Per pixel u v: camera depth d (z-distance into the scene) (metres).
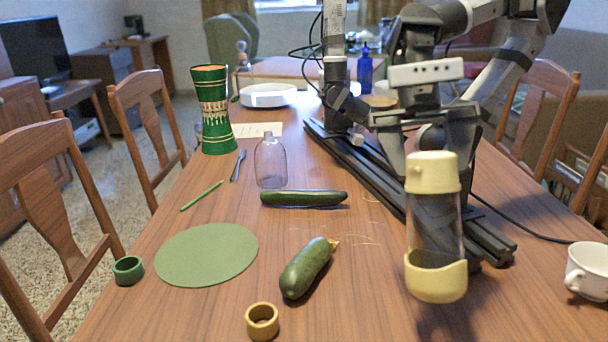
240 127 1.348
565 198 1.939
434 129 0.691
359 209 0.824
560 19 0.618
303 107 1.553
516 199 0.839
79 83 2.923
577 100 2.054
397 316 0.553
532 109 1.377
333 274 0.639
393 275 0.632
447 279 0.459
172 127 1.634
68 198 2.502
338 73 0.911
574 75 1.158
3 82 2.152
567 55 2.771
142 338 0.533
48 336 0.800
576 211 1.097
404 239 0.720
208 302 0.591
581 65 2.628
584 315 0.542
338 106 0.916
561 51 2.837
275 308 0.538
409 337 0.519
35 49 2.629
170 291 0.616
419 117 0.528
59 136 0.940
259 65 2.334
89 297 1.667
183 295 0.606
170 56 4.769
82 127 2.882
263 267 0.661
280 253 0.695
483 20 0.588
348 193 0.889
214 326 0.548
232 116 1.474
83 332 0.546
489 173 0.958
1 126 2.020
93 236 2.093
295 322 0.549
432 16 0.542
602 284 0.534
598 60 2.481
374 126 0.533
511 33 0.673
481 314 0.551
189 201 0.881
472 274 0.627
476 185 0.903
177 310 0.578
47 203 0.868
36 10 2.964
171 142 3.386
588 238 0.703
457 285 0.463
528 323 0.533
